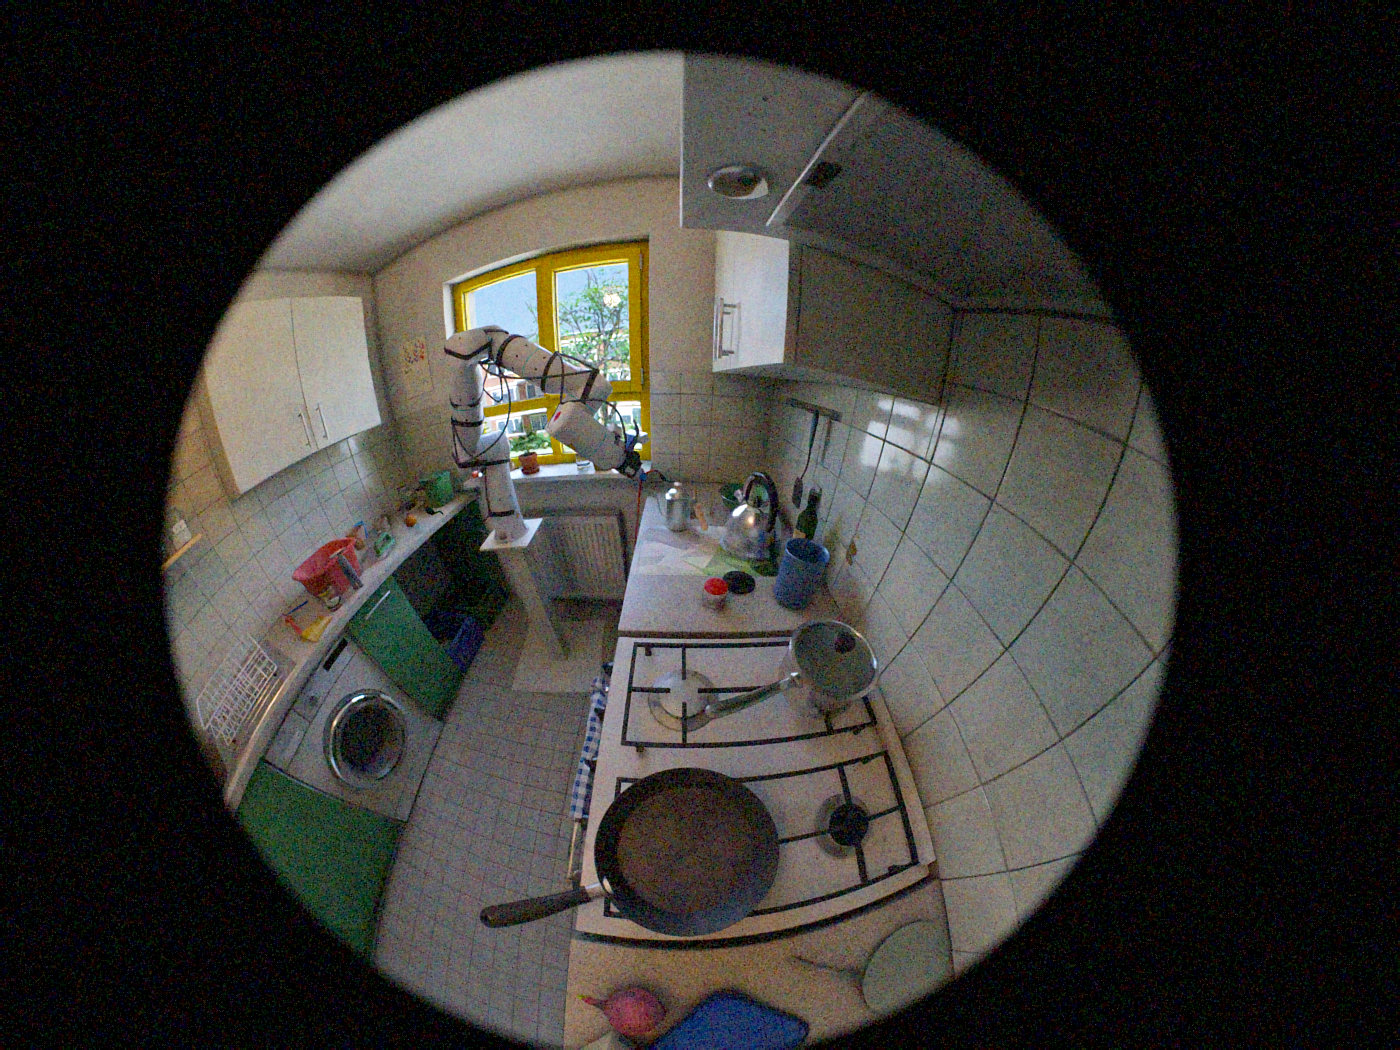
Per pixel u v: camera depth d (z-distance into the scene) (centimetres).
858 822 27.0
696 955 14.1
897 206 7.3
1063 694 10.2
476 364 57.0
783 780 37.3
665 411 123.2
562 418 56.7
